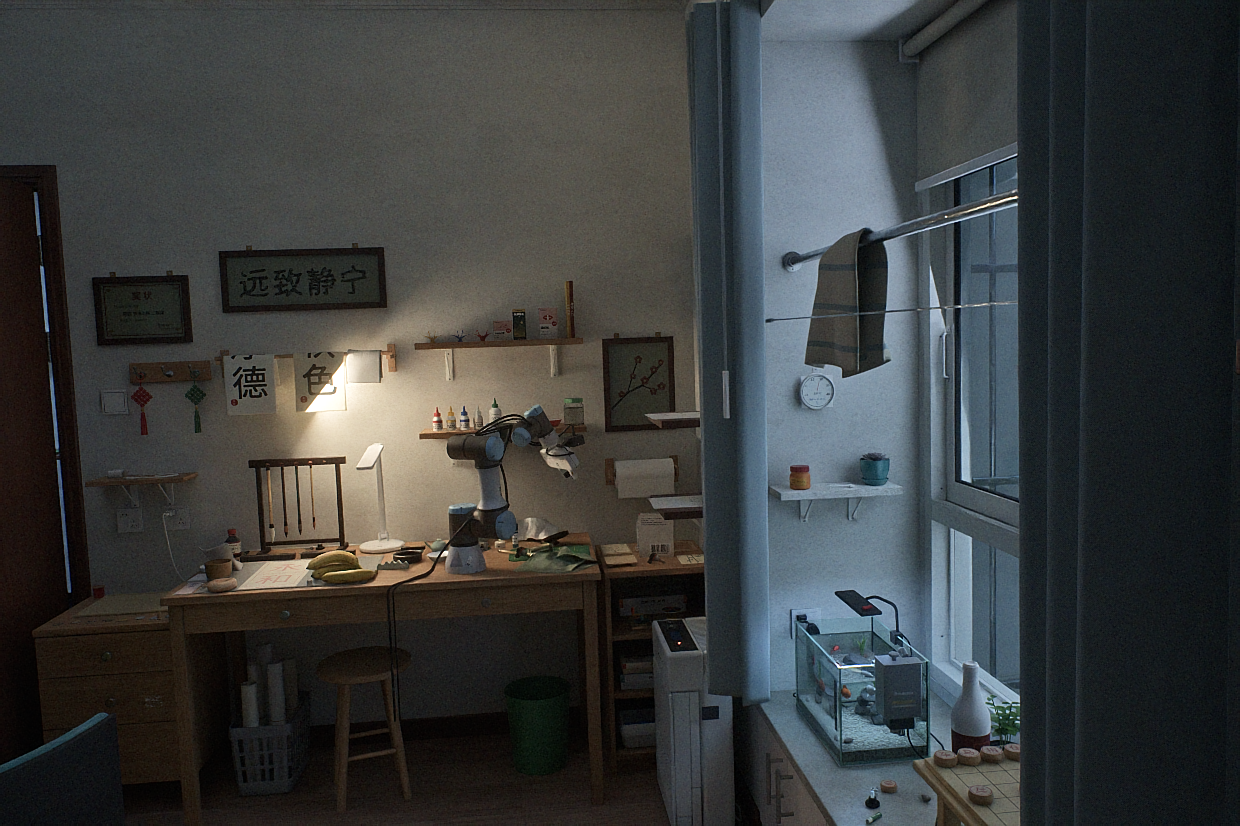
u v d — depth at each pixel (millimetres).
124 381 3269
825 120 2548
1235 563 704
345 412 3356
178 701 2781
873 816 1938
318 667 3007
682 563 3145
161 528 3322
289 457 3349
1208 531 744
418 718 3468
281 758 3119
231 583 2794
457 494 3422
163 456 3303
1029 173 851
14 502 3000
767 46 2515
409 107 3295
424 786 3104
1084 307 750
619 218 3403
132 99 3198
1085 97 735
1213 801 760
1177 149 724
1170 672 758
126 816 2971
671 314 3451
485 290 3374
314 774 3219
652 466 3373
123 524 3299
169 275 3240
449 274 3356
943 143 2354
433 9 3273
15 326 3044
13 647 2964
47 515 3188
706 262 2384
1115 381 747
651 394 3459
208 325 3283
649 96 3379
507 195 3355
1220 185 722
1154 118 724
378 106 3284
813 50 2529
